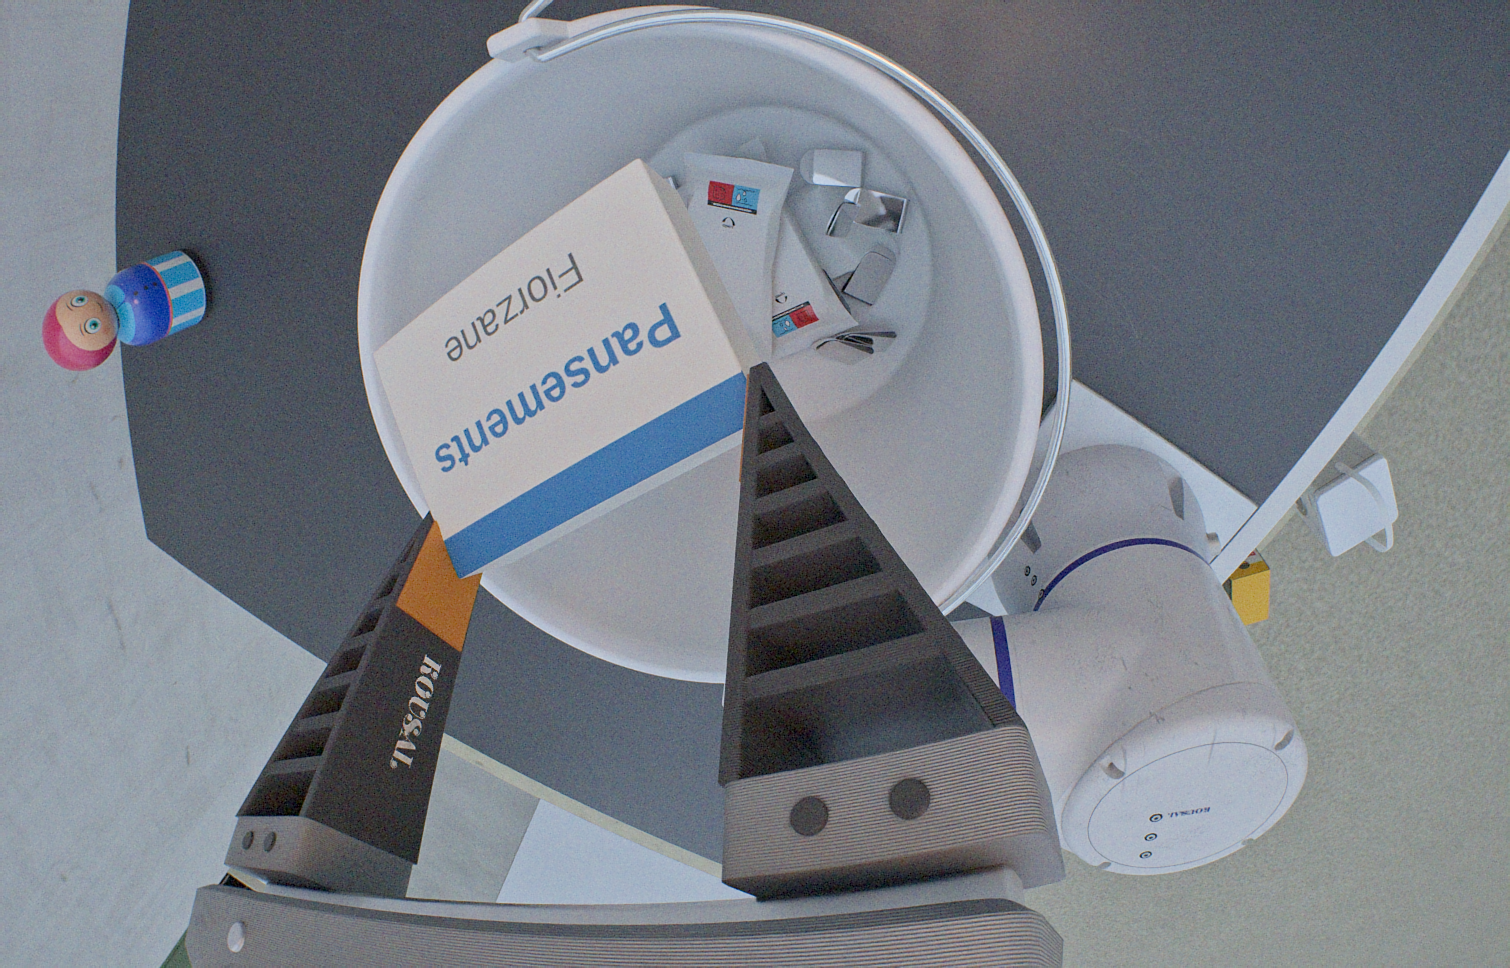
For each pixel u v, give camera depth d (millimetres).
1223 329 460
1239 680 313
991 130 430
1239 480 518
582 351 157
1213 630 349
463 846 3020
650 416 154
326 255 575
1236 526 528
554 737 874
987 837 60
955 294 392
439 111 227
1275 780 305
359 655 151
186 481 791
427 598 162
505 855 2956
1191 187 415
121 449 839
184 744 1298
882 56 191
